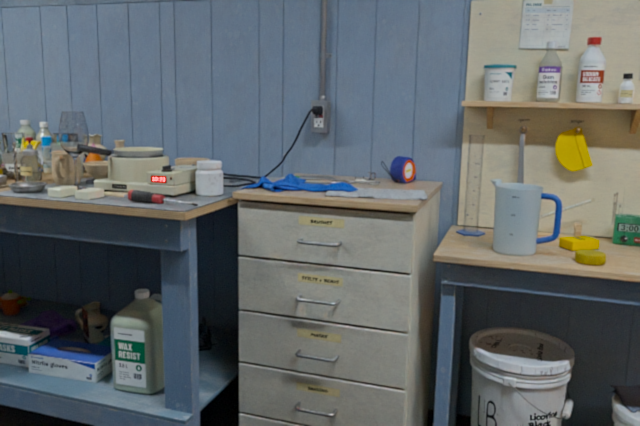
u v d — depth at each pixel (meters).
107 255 2.434
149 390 1.738
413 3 1.890
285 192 1.658
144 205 1.528
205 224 2.263
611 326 1.857
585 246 1.644
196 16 2.135
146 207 1.501
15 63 2.424
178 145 2.244
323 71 1.997
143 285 2.400
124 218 1.563
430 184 1.880
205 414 2.220
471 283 1.583
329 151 2.058
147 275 2.386
